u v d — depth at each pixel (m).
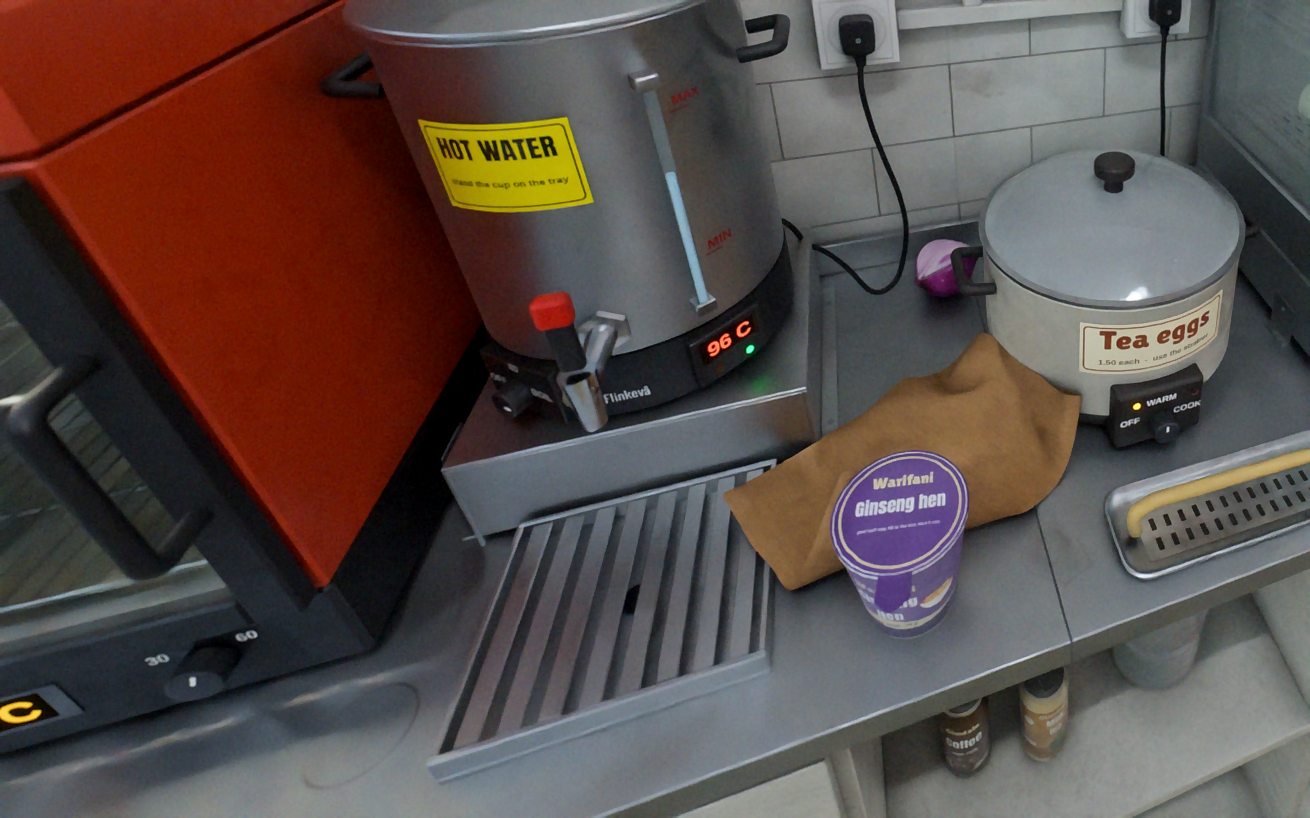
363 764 0.457
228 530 0.415
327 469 0.485
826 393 0.743
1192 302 0.659
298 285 0.480
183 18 0.419
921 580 0.499
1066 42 0.912
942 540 0.507
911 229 0.936
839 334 0.823
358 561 0.501
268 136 0.470
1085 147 0.986
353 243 0.536
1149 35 0.911
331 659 0.495
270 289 0.457
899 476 0.550
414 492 0.568
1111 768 0.788
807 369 0.662
